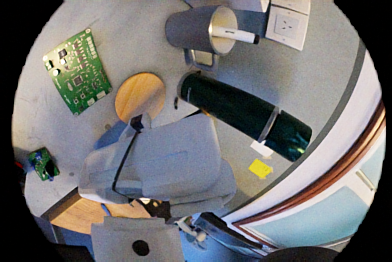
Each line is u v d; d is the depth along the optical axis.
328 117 0.182
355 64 0.073
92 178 0.109
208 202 0.083
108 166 0.110
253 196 0.520
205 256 2.240
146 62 0.165
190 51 0.188
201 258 2.185
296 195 0.330
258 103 0.173
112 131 0.177
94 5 0.050
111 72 0.129
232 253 2.293
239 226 0.848
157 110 0.228
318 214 0.291
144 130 0.138
